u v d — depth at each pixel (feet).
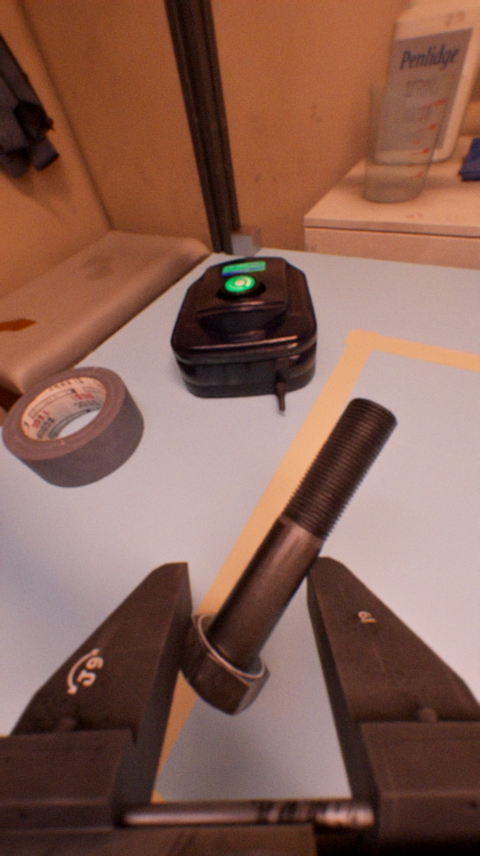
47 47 3.544
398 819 0.211
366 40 2.403
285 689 0.617
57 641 0.722
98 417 0.930
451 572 0.703
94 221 4.730
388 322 1.276
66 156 4.163
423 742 0.232
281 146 3.140
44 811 0.214
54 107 3.895
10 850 0.209
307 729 0.578
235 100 3.057
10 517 0.944
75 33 3.312
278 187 3.416
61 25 3.323
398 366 1.117
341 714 0.303
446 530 0.758
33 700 0.299
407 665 0.311
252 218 3.792
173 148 3.659
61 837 0.213
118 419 0.936
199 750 0.580
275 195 3.487
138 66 3.248
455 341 1.157
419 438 0.925
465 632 0.634
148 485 0.949
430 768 0.218
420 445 0.910
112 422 0.916
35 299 3.635
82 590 0.785
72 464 0.897
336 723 0.327
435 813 0.209
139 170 4.060
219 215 1.712
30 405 1.010
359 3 2.297
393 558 0.736
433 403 0.996
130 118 3.654
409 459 0.887
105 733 0.250
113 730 0.251
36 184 3.974
